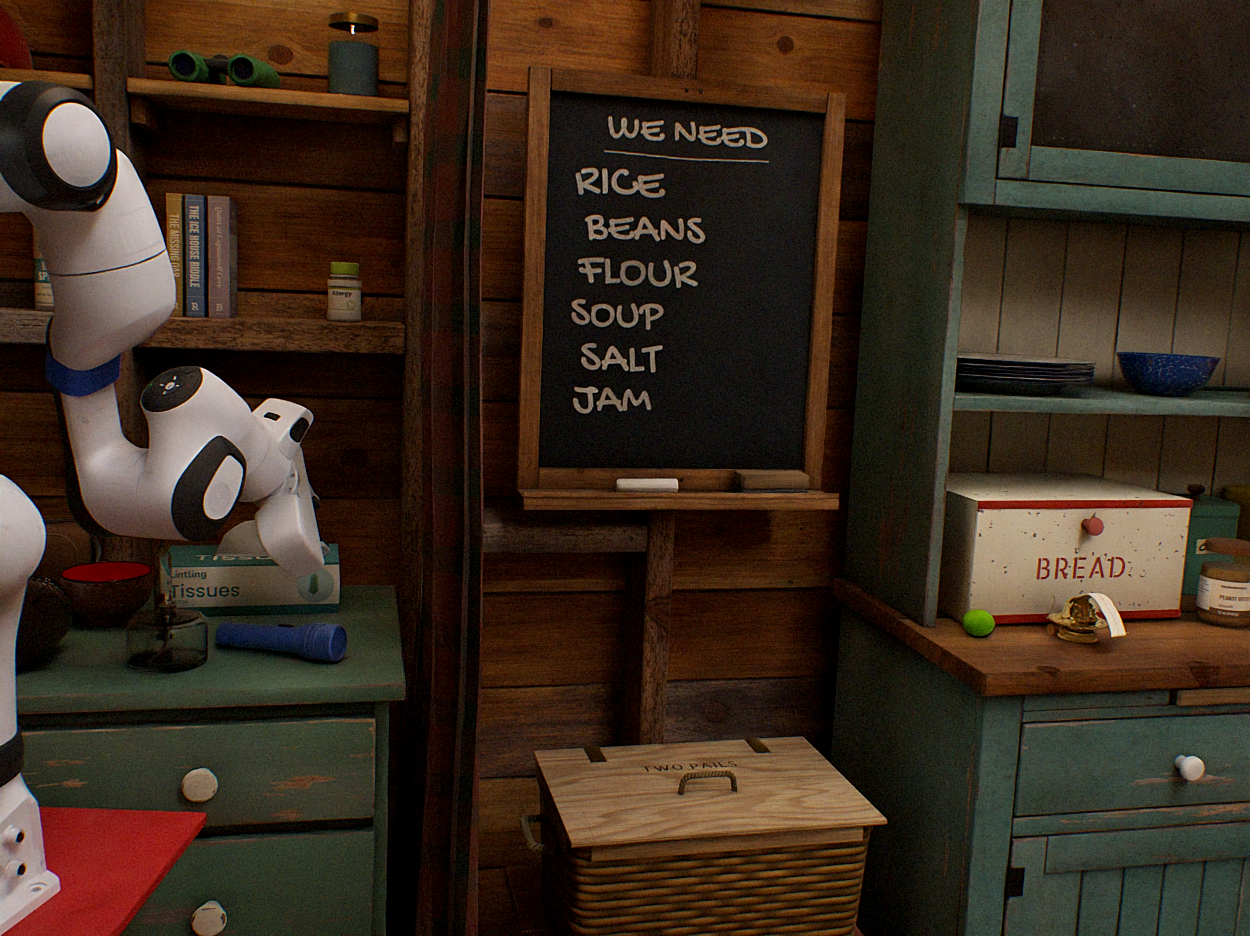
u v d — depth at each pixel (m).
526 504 1.709
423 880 1.388
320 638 1.382
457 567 1.321
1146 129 1.619
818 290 1.842
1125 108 1.607
